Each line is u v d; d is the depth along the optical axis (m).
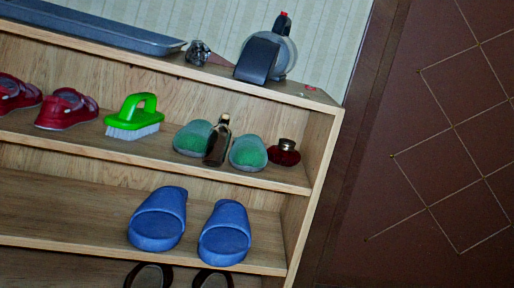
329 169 1.141
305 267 1.160
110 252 0.744
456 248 1.354
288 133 1.087
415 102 1.237
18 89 0.760
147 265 0.892
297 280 1.158
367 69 1.134
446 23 1.231
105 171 0.969
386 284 1.301
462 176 1.321
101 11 0.939
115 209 0.875
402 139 1.241
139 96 0.814
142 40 0.729
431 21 1.216
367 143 1.209
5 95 0.714
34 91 0.821
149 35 0.943
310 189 0.841
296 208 0.932
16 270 0.862
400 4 1.147
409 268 1.311
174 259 0.779
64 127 0.744
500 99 1.323
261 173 0.841
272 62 0.799
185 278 1.002
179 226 0.850
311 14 1.082
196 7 0.997
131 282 0.859
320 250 1.166
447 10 1.226
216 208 0.897
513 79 1.327
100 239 0.759
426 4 1.205
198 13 1.000
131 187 0.991
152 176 1.001
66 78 0.920
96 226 0.795
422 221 1.301
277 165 0.924
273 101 1.064
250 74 0.776
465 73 1.272
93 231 0.776
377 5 1.118
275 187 0.818
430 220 1.309
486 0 1.259
